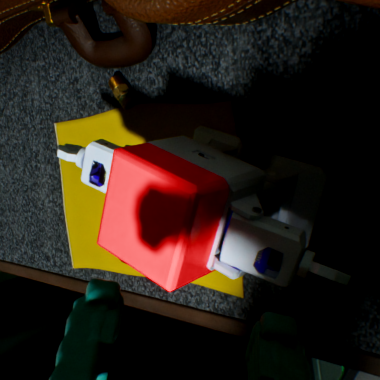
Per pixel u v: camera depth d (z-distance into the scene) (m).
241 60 0.409
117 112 0.508
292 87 0.386
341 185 0.376
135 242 0.348
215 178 0.325
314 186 0.386
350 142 0.366
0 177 0.673
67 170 0.577
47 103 0.578
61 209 0.601
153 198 0.329
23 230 0.663
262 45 0.395
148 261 0.344
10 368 2.406
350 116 0.363
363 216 0.371
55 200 0.605
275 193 0.388
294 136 0.392
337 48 0.360
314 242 0.399
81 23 0.473
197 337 1.226
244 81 0.410
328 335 0.407
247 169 0.349
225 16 0.353
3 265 0.712
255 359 0.237
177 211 0.318
